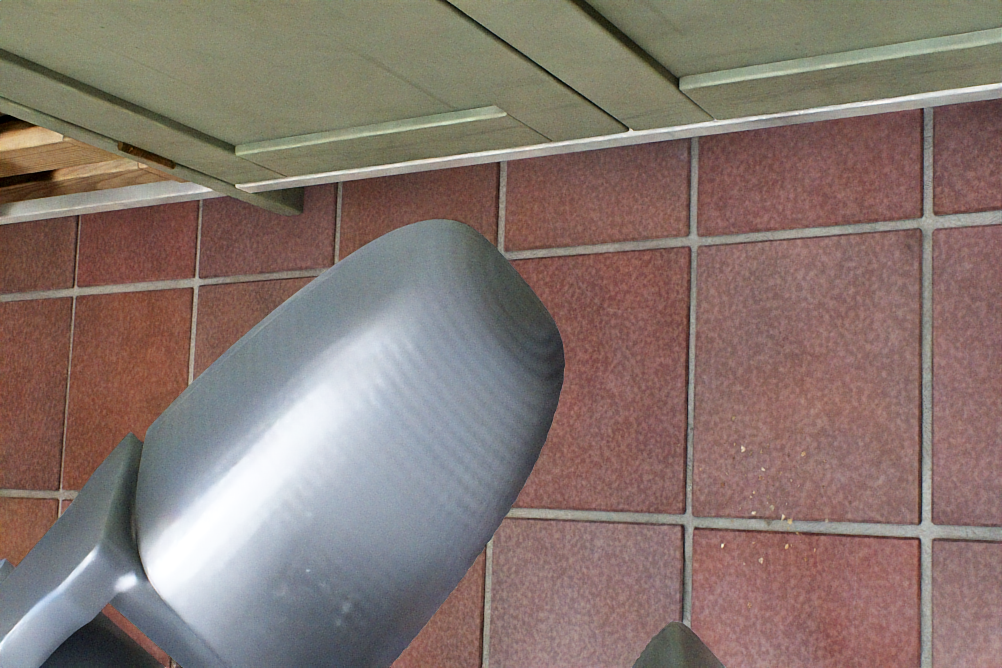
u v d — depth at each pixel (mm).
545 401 100
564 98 751
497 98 757
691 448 861
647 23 655
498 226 960
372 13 643
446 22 649
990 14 623
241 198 1016
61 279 1206
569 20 639
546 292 929
